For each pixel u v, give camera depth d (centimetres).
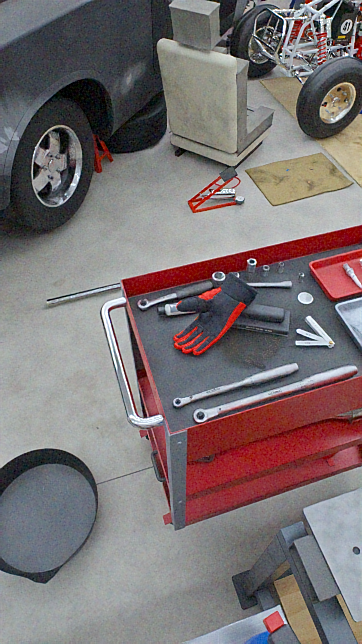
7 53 161.9
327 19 296.8
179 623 139.1
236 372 99.3
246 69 236.7
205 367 100.2
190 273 114.2
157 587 145.2
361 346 100.2
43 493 163.7
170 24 258.7
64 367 198.3
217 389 94.9
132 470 169.3
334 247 124.4
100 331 210.7
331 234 119.6
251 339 105.0
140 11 227.3
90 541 153.9
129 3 216.9
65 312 218.1
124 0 212.6
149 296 113.6
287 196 273.8
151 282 112.2
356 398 100.7
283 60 326.8
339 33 308.5
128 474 168.3
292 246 118.5
